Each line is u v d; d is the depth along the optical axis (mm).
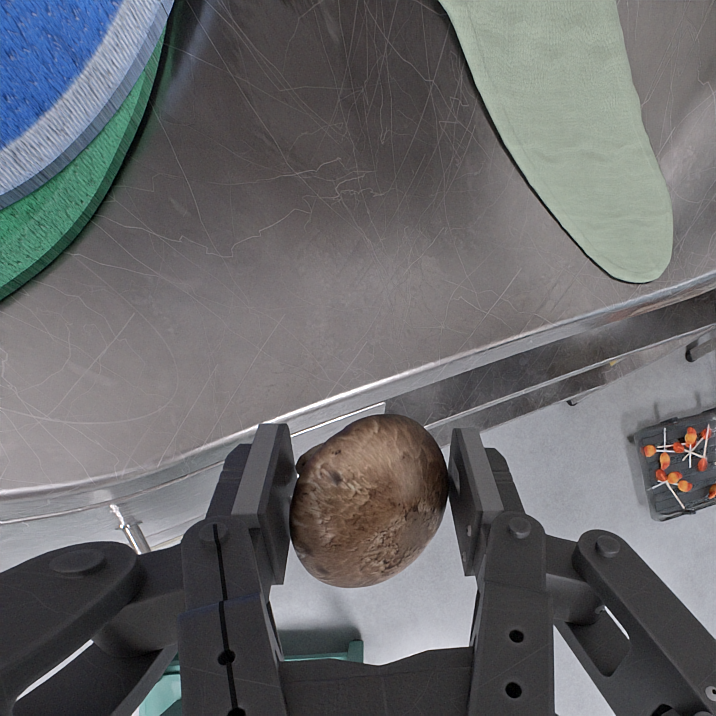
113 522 284
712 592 1377
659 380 1279
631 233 259
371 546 109
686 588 1352
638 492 1287
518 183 243
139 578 75
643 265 262
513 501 108
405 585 1143
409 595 1147
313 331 223
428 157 230
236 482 98
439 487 117
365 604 1121
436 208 233
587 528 1256
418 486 109
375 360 231
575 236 251
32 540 275
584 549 92
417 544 120
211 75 210
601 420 1243
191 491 286
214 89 210
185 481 254
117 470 206
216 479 283
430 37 229
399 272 231
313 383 225
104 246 203
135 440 207
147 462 209
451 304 239
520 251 246
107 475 206
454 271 238
